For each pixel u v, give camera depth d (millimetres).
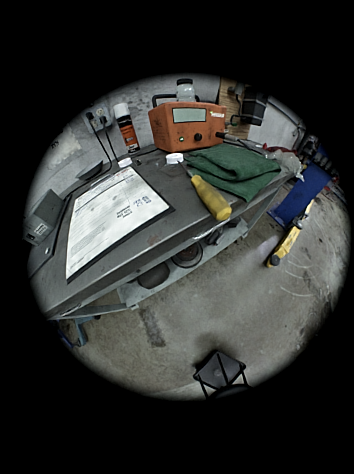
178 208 158
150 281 584
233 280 894
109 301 822
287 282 800
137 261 132
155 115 206
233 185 172
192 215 149
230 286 869
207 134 269
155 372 479
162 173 224
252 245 1058
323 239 980
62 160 230
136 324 723
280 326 594
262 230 1147
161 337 669
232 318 721
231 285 873
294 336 494
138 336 664
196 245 873
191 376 461
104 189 213
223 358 490
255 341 575
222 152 214
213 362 480
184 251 852
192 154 264
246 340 596
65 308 100
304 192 734
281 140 895
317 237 1013
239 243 1082
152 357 563
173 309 800
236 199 164
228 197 166
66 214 194
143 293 733
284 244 844
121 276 137
